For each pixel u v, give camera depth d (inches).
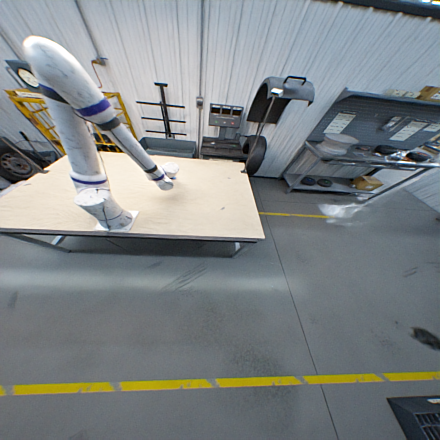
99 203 26.89
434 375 43.97
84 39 50.47
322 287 58.99
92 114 17.87
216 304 51.50
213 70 57.07
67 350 40.61
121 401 35.60
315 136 79.63
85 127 22.16
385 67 55.36
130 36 49.73
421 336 50.50
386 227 86.70
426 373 44.11
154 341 43.49
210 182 52.49
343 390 40.20
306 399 38.49
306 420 36.18
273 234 75.30
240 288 55.87
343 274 63.68
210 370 40.49
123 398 35.93
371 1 42.73
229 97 65.26
